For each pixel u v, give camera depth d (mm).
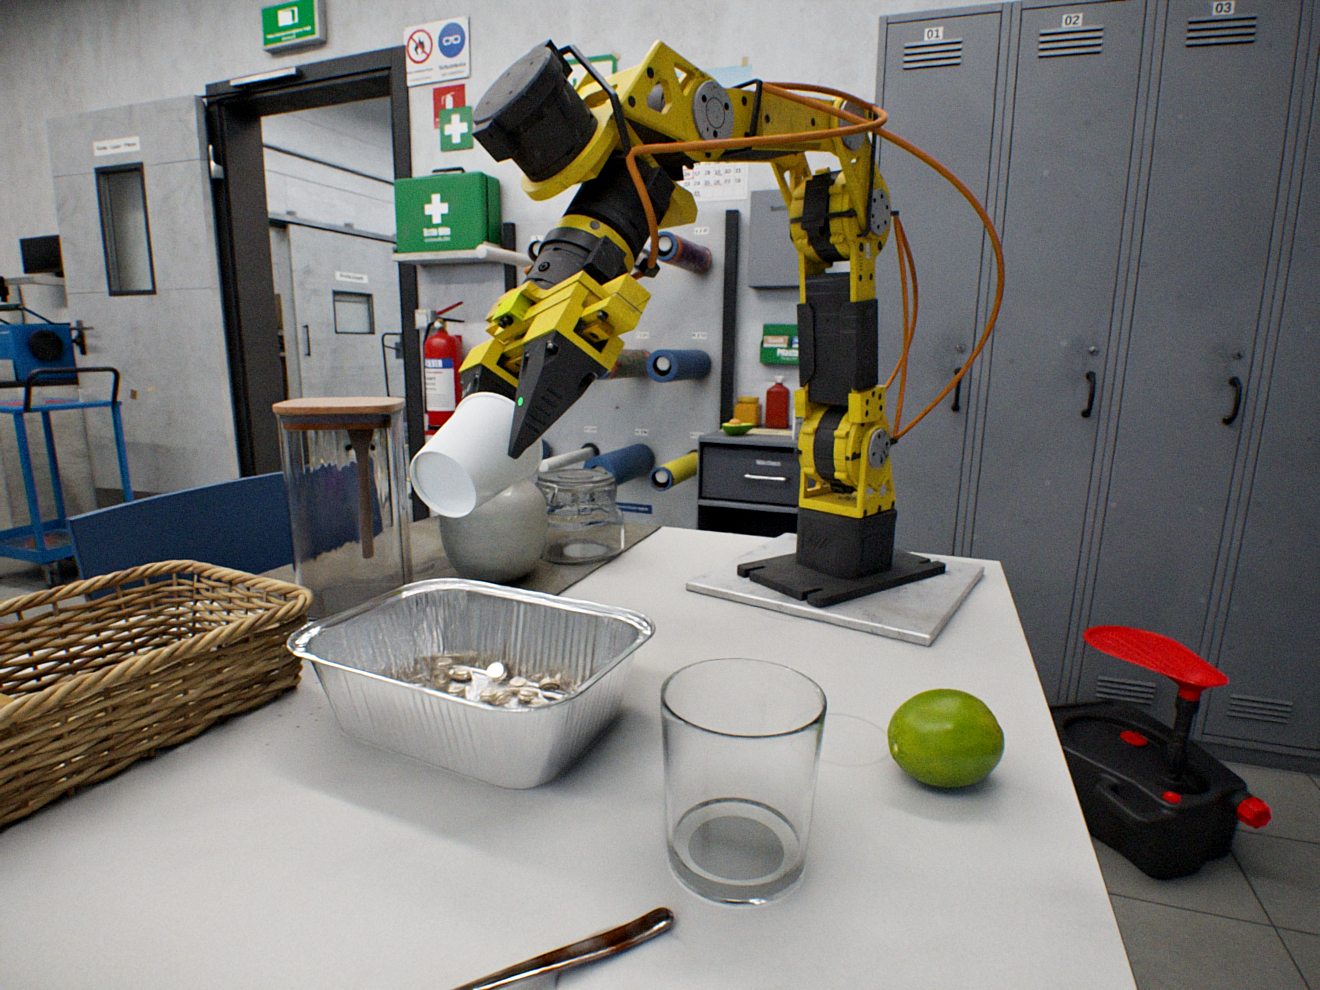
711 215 2358
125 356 3327
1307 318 1484
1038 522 1760
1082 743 1548
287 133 7157
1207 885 1305
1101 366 1645
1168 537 1664
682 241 2095
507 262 2412
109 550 689
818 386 715
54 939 290
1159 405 1618
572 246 438
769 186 2302
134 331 3280
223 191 3093
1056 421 1701
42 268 3471
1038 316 1671
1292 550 1578
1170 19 1464
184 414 3291
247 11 2878
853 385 683
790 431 2234
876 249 670
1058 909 320
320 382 7809
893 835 373
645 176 458
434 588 565
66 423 3421
